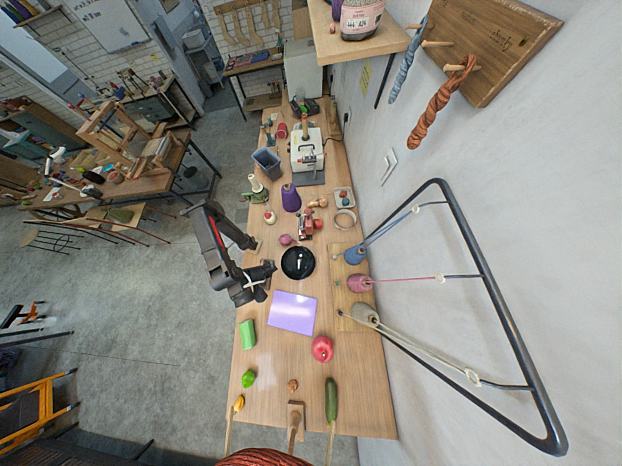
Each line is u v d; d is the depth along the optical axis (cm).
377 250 61.0
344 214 82.4
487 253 21.7
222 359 137.9
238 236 61.2
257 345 64.9
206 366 137.5
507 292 19.4
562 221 14.6
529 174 16.8
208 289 165.9
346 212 81.8
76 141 328.4
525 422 17.7
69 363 157.2
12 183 231.2
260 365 61.9
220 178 229.3
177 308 162.9
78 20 188.5
